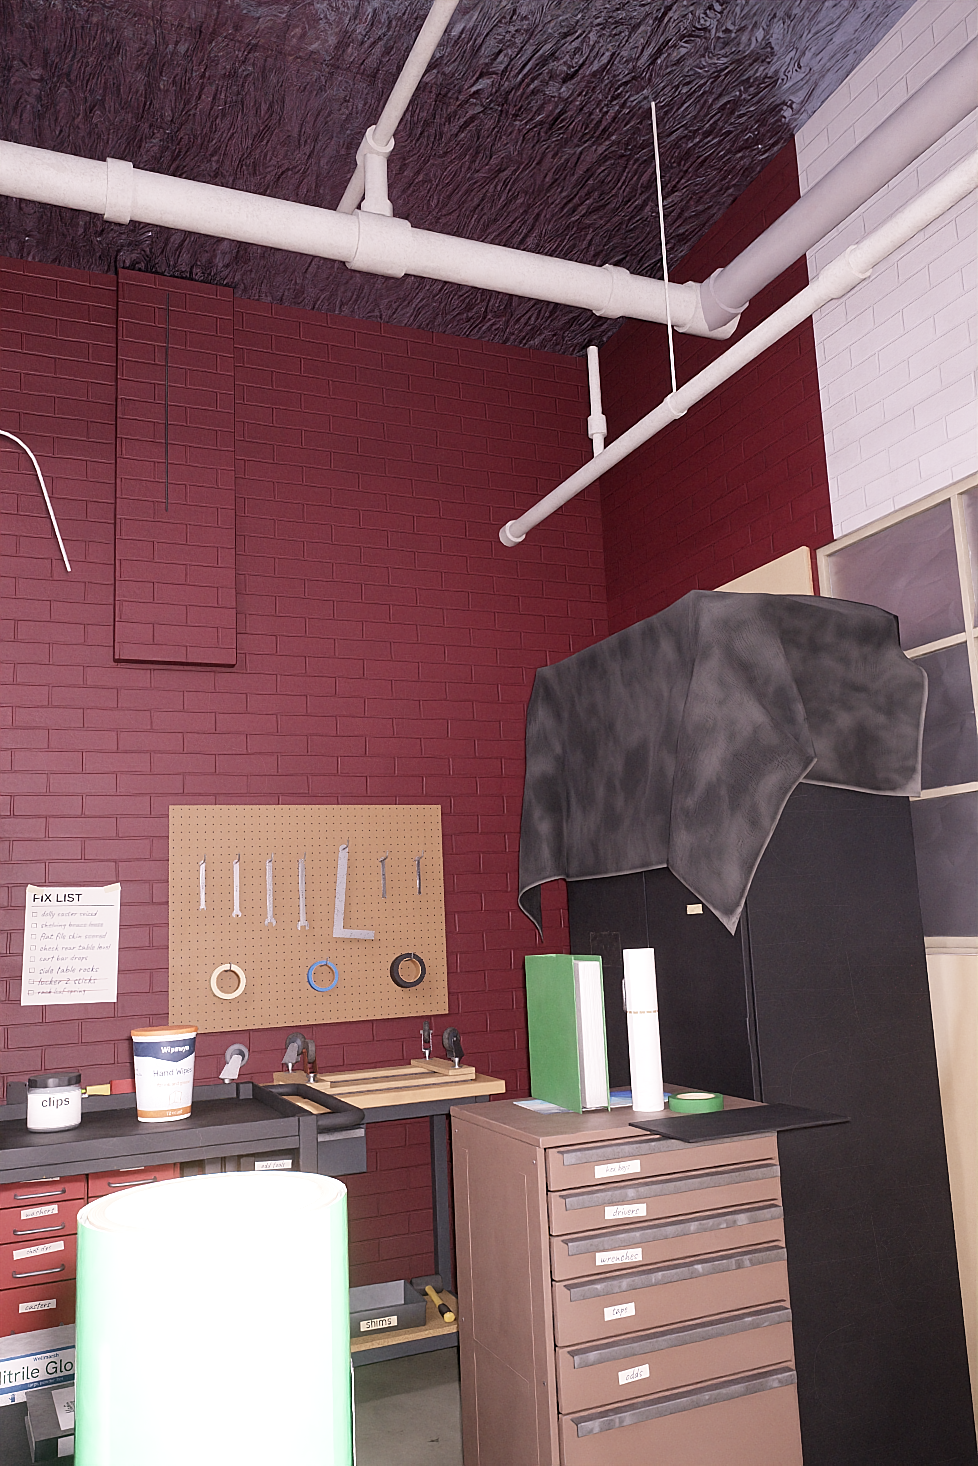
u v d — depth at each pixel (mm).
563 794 3510
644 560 4378
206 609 3918
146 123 3367
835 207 3073
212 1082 3726
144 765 3807
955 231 2983
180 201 2959
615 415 4613
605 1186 2190
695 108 3463
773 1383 2230
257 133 3437
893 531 3209
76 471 3880
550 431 4673
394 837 4089
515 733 4379
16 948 3560
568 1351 2103
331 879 3971
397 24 3087
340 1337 395
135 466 3903
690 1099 2352
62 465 3865
